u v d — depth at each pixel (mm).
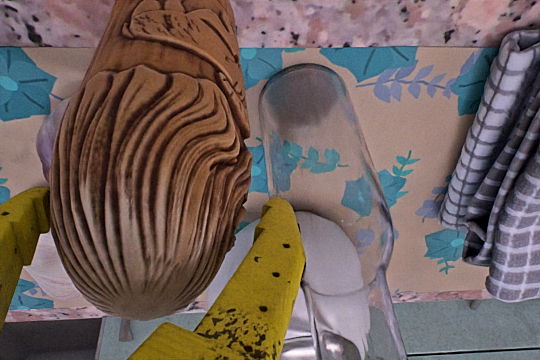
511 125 226
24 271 325
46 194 111
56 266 237
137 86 110
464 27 208
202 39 137
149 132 102
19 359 984
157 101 108
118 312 99
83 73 210
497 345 672
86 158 100
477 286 395
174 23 137
